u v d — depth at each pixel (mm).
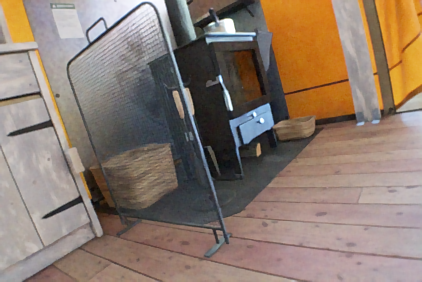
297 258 639
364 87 1595
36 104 977
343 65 1722
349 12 1506
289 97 2025
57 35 1426
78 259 967
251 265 667
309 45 1813
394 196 757
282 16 1851
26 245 903
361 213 732
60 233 998
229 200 1072
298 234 734
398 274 489
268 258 673
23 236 900
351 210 764
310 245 671
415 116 1443
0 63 890
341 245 632
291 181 1108
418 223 608
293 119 1877
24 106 944
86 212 1087
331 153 1288
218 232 879
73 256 1004
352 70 1606
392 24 1520
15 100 942
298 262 624
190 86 1377
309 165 1226
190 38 1524
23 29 1402
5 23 1081
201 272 698
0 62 891
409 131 1243
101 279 794
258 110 1529
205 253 771
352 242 629
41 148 978
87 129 1069
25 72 954
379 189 824
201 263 738
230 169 1521
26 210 918
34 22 1335
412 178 818
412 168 881
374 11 1503
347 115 1808
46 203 972
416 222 614
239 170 1368
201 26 2043
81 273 860
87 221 1085
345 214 754
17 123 921
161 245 903
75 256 999
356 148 1248
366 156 1116
